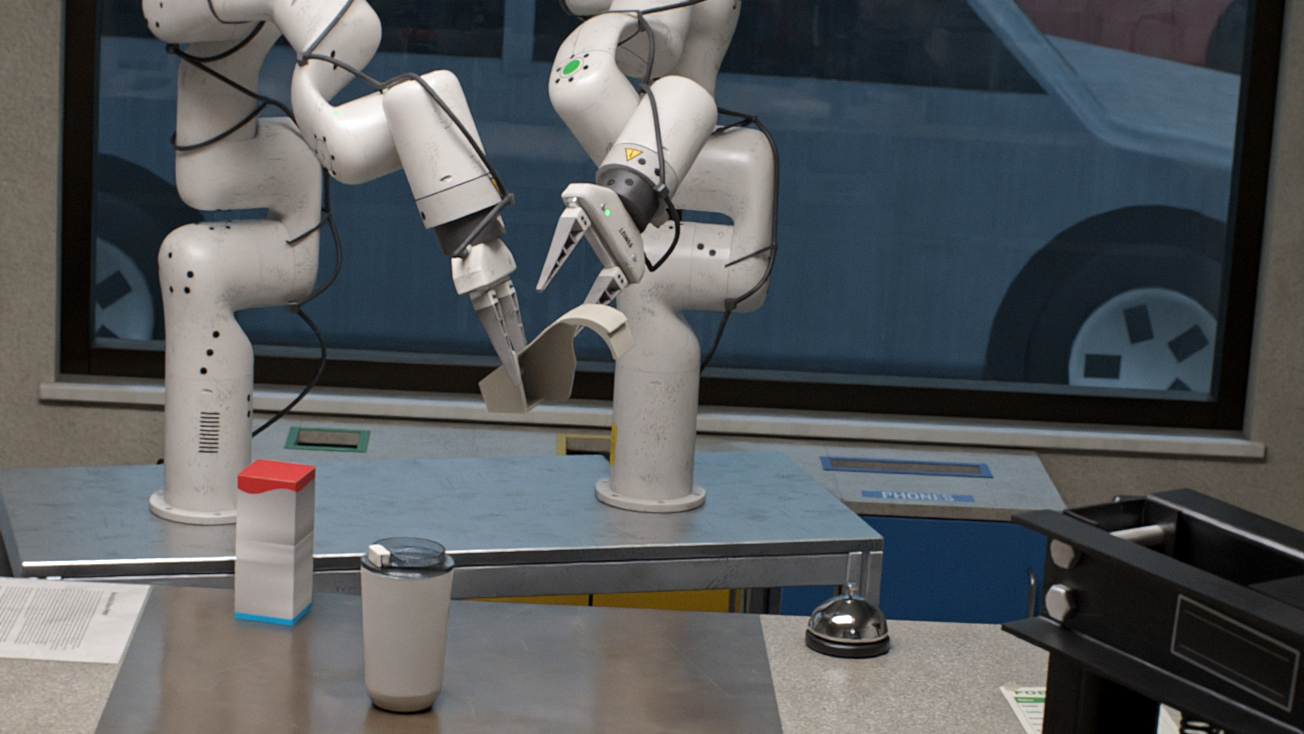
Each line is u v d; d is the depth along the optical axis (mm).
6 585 3065
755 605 3709
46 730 2685
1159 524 2235
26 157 4450
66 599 3034
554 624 3051
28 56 4414
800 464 4447
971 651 3047
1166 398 4645
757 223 3365
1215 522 2202
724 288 3373
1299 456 4619
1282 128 4495
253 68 3199
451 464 3567
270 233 3272
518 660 2940
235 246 3241
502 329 2816
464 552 3246
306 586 3030
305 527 3007
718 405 4624
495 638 2999
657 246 3375
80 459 4563
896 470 4437
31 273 4492
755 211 3363
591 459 3623
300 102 2895
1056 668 2222
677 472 3438
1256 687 2043
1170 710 2908
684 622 3080
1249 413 4622
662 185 2927
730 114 3353
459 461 3582
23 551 3150
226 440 3279
